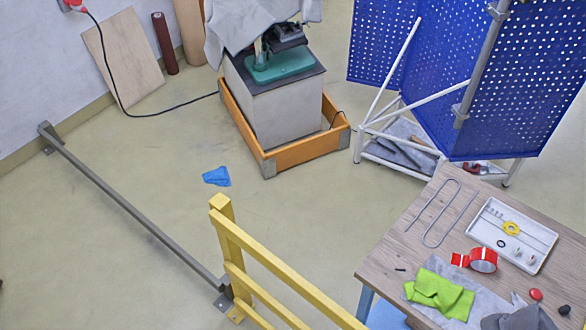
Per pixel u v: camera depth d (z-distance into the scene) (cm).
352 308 249.0
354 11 271.1
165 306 251.6
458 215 180.2
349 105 340.8
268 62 281.9
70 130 330.2
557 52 211.5
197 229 280.0
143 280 260.9
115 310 250.9
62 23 285.9
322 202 290.1
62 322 247.6
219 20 232.9
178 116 337.1
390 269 167.1
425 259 169.3
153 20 326.3
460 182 189.6
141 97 347.4
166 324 245.7
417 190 294.3
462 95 238.5
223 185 297.9
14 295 257.2
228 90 331.2
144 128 330.6
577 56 214.1
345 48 380.1
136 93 343.0
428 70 262.7
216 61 308.5
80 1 269.9
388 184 297.5
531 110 240.2
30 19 270.1
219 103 344.4
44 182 303.4
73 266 267.0
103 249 273.1
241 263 209.7
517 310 154.9
